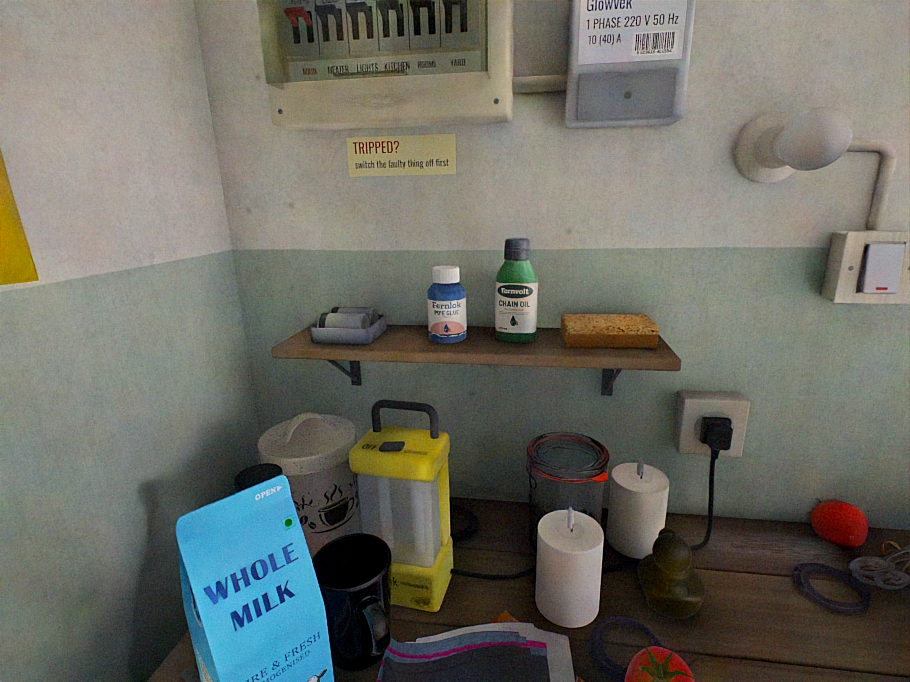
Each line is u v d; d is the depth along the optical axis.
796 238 0.604
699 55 0.564
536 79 0.571
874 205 0.572
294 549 0.370
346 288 0.710
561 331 0.629
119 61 0.519
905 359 0.626
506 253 0.587
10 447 0.420
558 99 0.598
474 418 0.740
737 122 0.578
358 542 0.529
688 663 0.497
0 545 0.414
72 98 0.468
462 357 0.576
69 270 0.469
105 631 0.519
